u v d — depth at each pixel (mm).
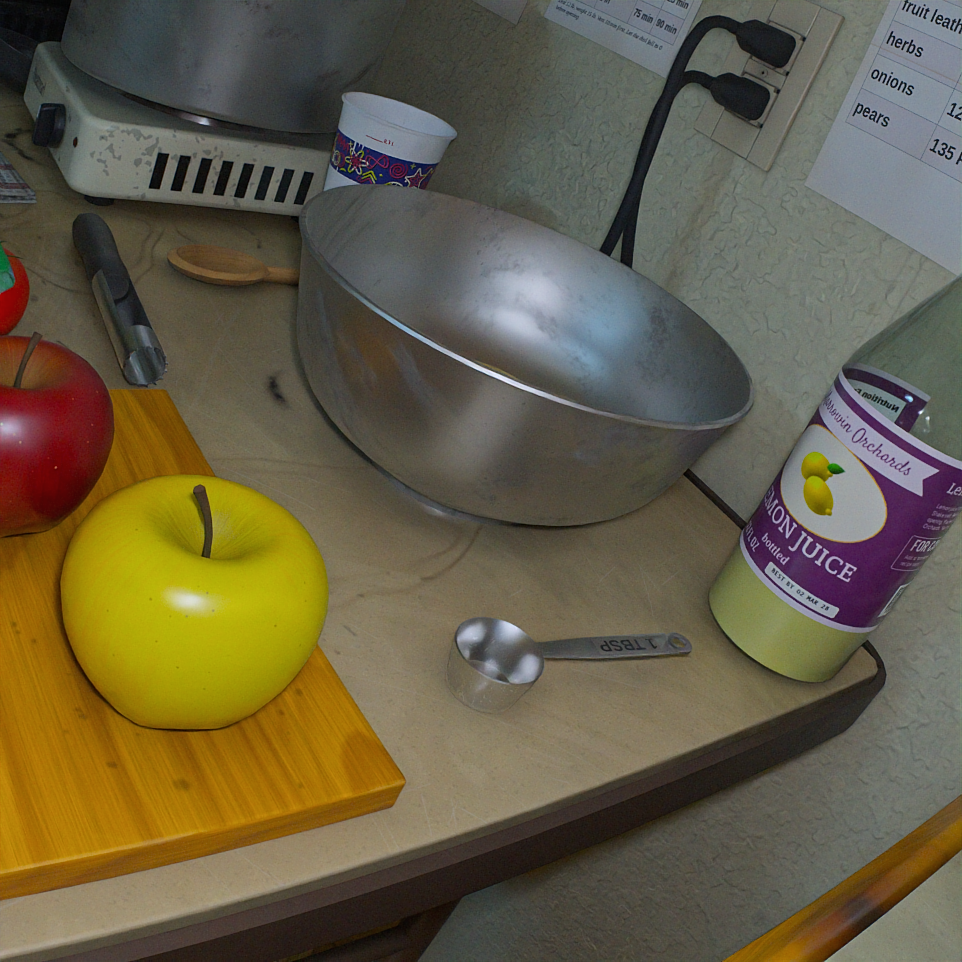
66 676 285
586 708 396
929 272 523
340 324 401
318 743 306
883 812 554
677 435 406
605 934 737
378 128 595
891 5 520
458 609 418
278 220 717
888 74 528
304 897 273
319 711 317
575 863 760
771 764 455
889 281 543
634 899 712
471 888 331
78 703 278
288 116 630
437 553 446
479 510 431
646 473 422
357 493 461
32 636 291
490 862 323
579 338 580
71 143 587
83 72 646
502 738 363
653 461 416
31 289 498
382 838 303
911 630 541
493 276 577
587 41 711
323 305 408
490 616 423
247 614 252
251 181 656
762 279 610
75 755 262
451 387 381
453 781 336
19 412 286
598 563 491
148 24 567
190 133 610
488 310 583
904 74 520
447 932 897
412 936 591
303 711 315
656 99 665
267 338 554
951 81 498
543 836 335
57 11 819
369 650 375
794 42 567
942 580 526
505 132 786
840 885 294
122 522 253
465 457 401
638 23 671
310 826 292
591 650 396
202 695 256
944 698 525
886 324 546
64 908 236
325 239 489
